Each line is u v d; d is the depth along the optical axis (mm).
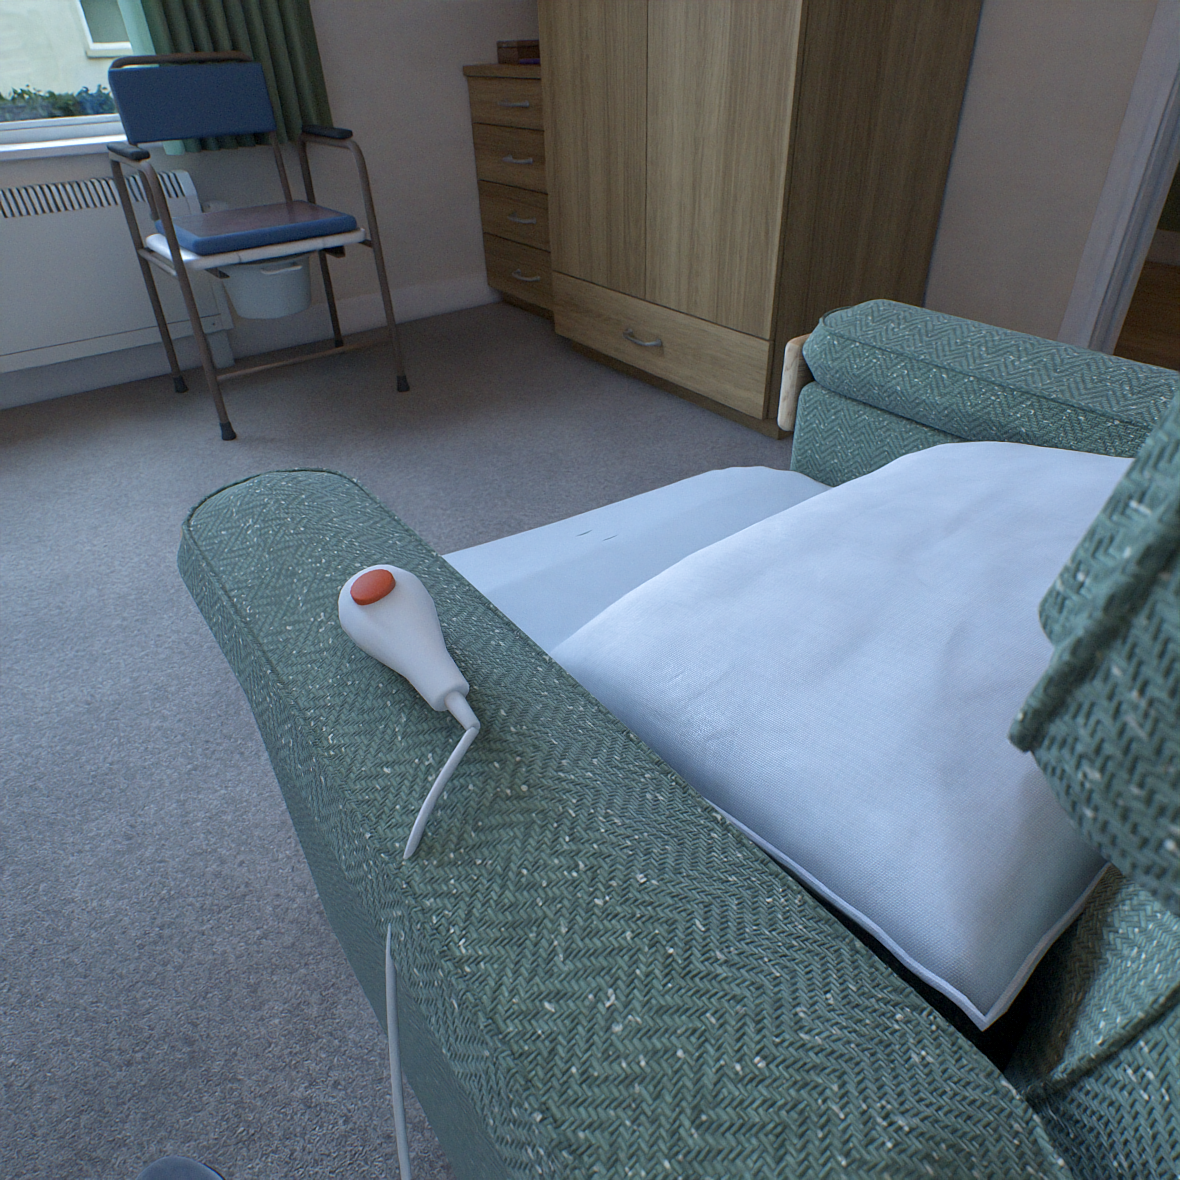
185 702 1342
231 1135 809
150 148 2395
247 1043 883
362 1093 837
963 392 750
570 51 2126
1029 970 296
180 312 2519
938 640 395
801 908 300
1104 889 314
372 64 2633
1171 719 125
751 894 300
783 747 383
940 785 334
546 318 3041
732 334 2009
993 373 735
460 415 2306
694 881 293
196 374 2662
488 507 1857
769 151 1728
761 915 291
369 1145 798
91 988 940
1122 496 147
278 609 458
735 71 1727
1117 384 676
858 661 401
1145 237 1782
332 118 2636
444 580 483
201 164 2486
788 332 1940
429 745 353
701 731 418
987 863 310
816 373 887
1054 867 312
